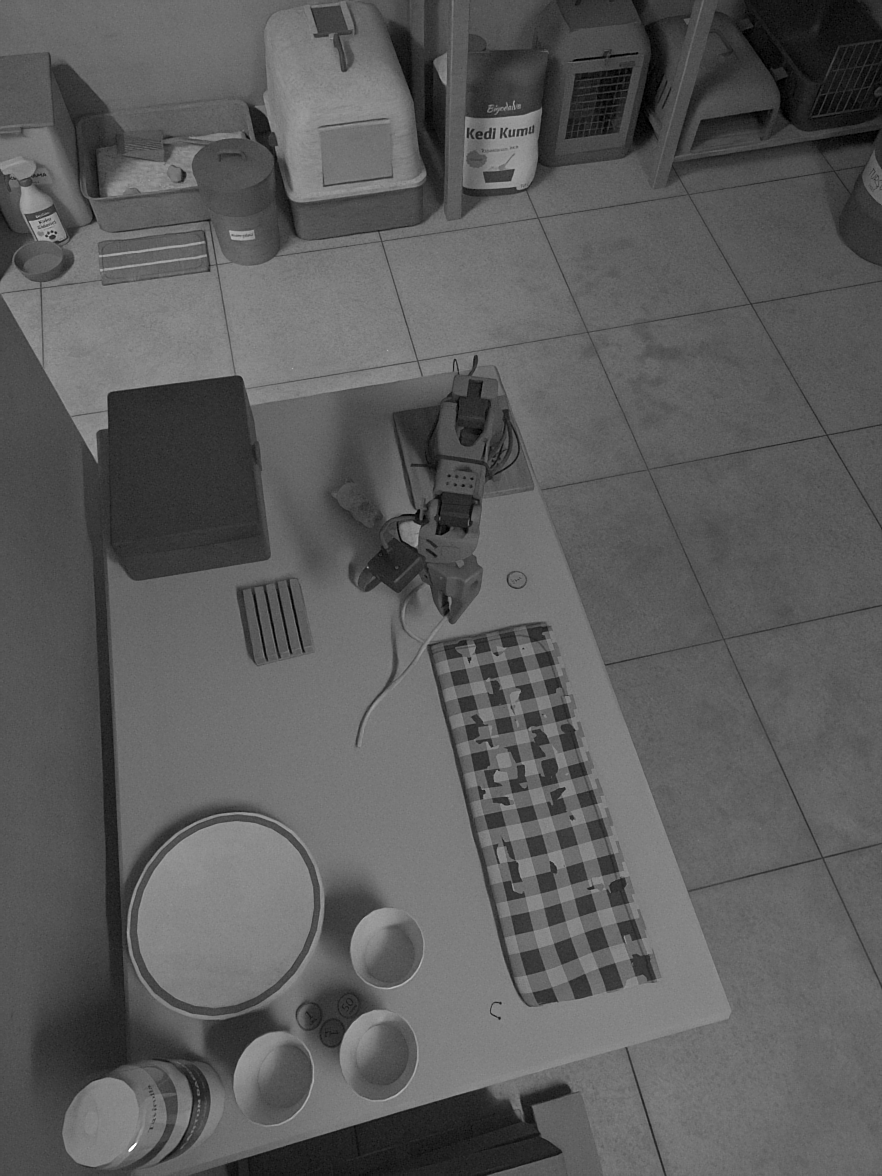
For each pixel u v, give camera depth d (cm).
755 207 258.9
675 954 89.4
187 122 261.9
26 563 92.2
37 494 100.5
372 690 103.2
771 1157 141.8
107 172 254.8
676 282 242.7
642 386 223.5
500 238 250.6
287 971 85.3
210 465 108.1
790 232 253.6
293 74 219.5
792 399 222.1
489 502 117.1
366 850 93.9
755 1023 151.1
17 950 72.2
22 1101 68.3
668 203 259.3
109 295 235.9
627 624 189.0
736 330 233.9
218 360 225.1
